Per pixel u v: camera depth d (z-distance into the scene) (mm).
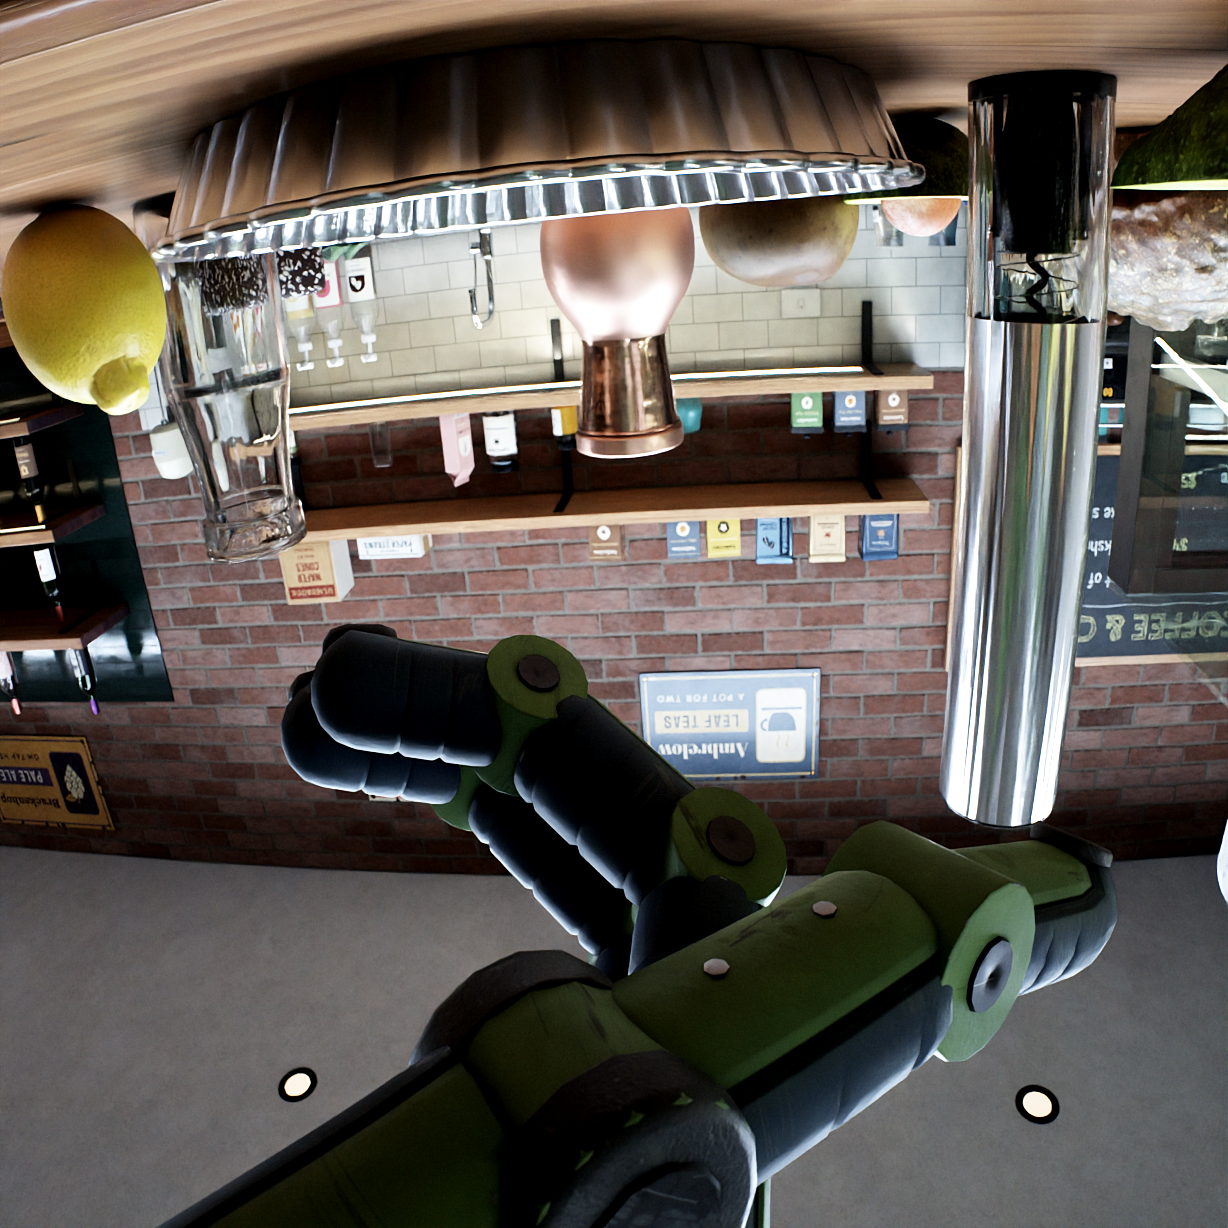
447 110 183
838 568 2768
